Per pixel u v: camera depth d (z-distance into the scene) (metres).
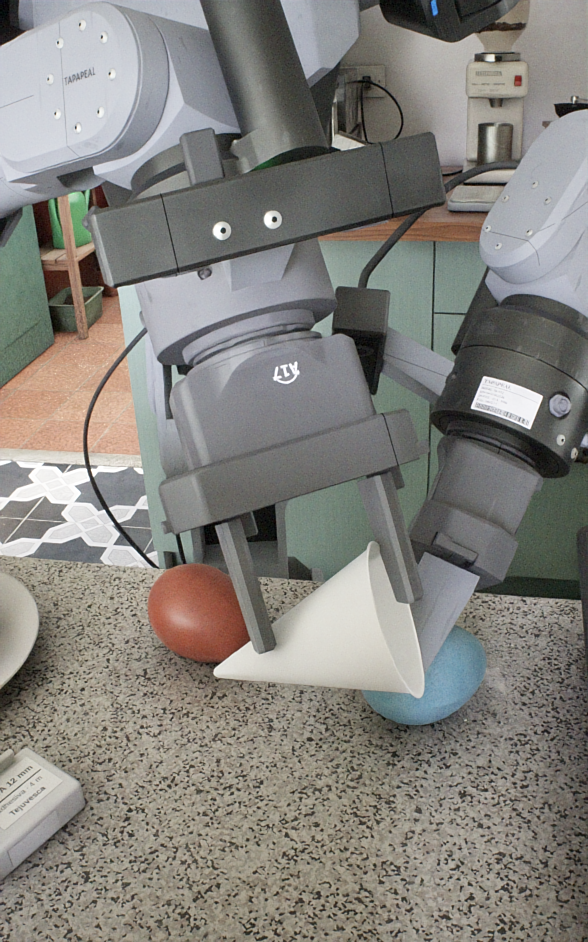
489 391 0.484
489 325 0.502
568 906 0.394
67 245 3.666
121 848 0.437
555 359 0.481
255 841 0.438
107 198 0.820
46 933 0.395
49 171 0.408
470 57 2.003
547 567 1.955
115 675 0.555
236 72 0.365
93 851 0.436
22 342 3.547
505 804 0.450
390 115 2.102
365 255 1.706
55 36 0.375
